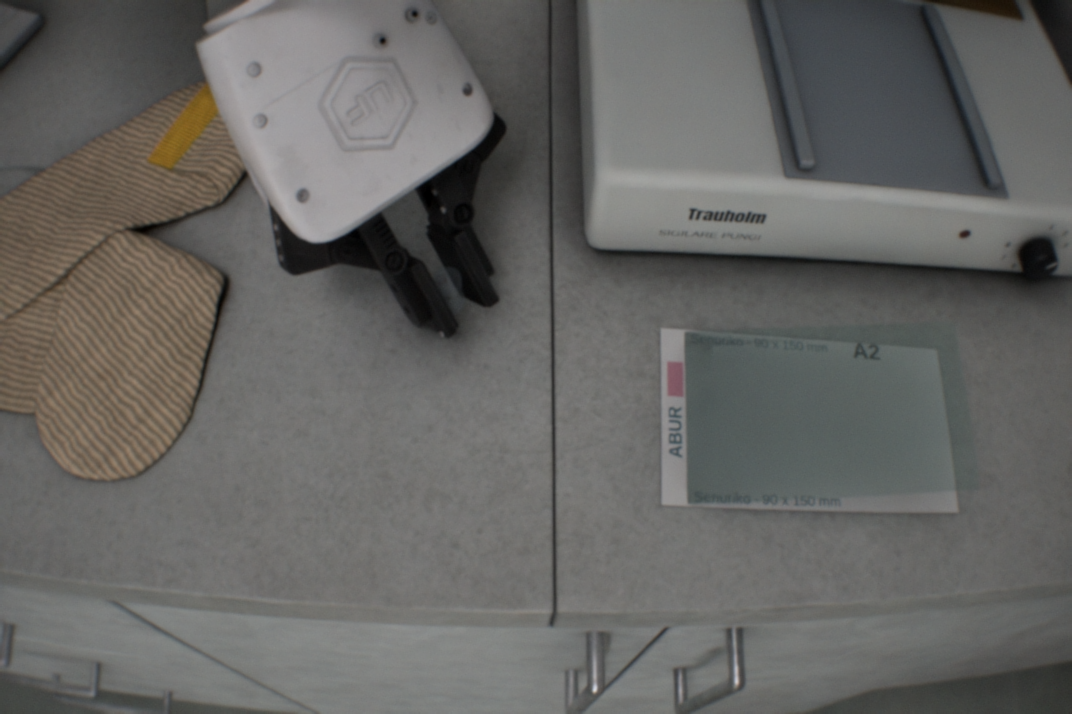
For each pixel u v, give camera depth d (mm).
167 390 406
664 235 437
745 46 447
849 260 458
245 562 376
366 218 363
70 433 390
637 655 595
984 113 442
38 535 370
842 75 441
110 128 486
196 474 393
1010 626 587
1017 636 835
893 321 457
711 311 451
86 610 499
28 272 426
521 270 455
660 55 438
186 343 417
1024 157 429
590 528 395
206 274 429
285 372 420
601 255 462
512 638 505
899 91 440
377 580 377
